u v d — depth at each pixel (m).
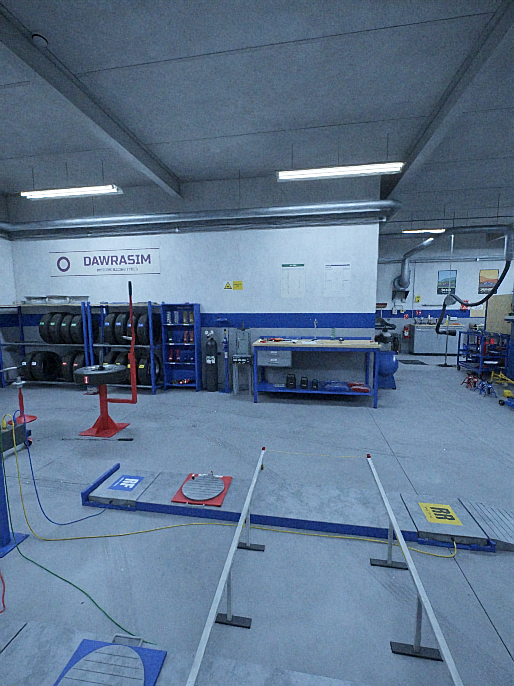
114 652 1.181
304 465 2.767
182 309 5.318
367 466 2.743
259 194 4.889
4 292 5.632
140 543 1.861
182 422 3.820
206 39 2.359
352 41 2.384
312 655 1.257
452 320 9.018
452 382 5.740
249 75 2.730
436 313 9.068
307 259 4.882
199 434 3.456
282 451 3.038
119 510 2.165
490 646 1.285
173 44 2.402
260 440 3.292
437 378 6.064
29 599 1.505
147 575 1.638
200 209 5.074
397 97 3.027
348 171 3.806
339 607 1.457
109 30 2.276
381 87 2.888
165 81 2.796
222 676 1.127
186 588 1.561
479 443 3.187
